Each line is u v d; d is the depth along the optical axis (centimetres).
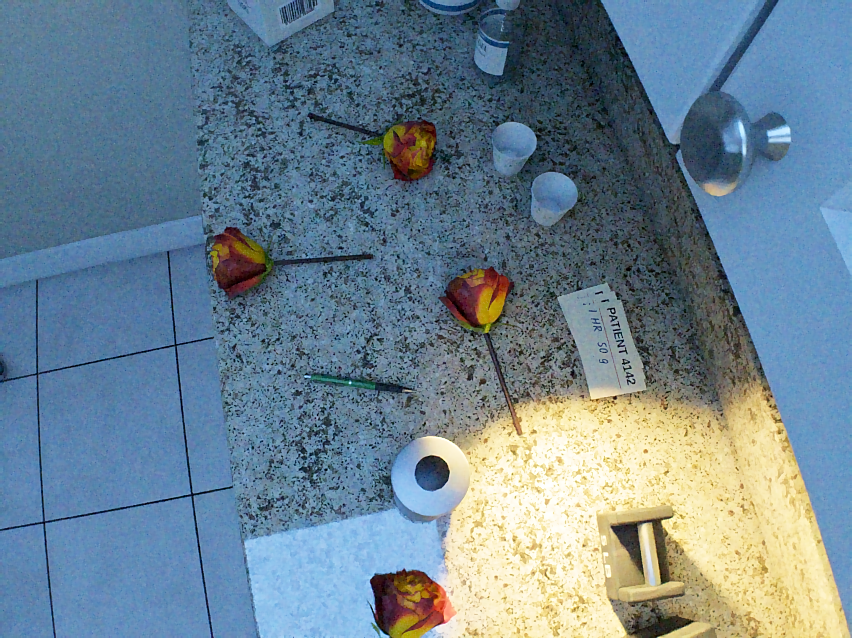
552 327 79.4
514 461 73.4
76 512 154.4
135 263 179.1
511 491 72.2
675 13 20.6
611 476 73.2
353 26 95.6
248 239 75.3
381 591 62.5
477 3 96.9
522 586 68.6
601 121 90.9
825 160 15.4
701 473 73.6
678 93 21.8
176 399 165.8
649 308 80.8
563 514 71.5
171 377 167.9
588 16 89.4
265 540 69.3
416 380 76.4
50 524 152.9
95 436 161.4
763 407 67.3
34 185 138.4
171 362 169.3
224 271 72.7
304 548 69.2
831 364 16.8
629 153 87.2
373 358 77.1
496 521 71.0
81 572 149.3
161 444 161.5
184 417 164.3
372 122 89.2
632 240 84.1
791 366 18.7
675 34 21.0
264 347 77.1
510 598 68.1
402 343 77.9
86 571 149.5
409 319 79.0
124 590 148.5
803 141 16.1
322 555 69.0
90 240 165.9
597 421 75.4
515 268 82.0
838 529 17.4
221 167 85.8
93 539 152.3
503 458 73.5
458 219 84.2
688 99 21.2
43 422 162.0
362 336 78.1
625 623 67.5
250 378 75.7
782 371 19.2
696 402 76.6
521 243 83.3
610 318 79.4
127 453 160.3
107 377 167.1
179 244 178.9
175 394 166.3
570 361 77.9
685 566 69.8
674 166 76.7
